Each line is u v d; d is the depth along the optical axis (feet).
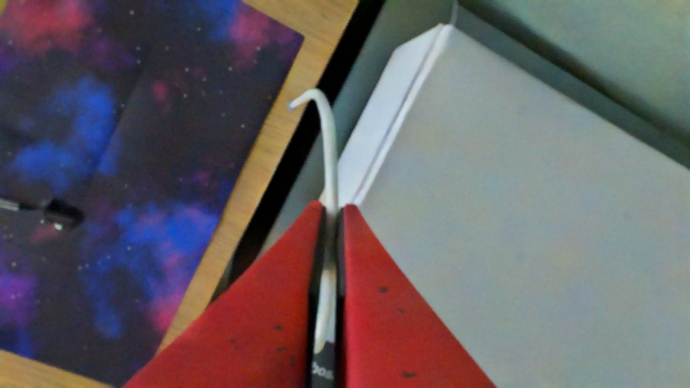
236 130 1.666
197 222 1.692
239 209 1.717
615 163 1.421
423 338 0.192
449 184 1.342
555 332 1.476
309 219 0.363
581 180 1.411
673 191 1.470
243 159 1.687
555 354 1.488
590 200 1.426
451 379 0.165
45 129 1.562
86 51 1.549
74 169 1.594
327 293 0.421
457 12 1.841
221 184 1.690
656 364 1.560
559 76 1.953
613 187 1.433
